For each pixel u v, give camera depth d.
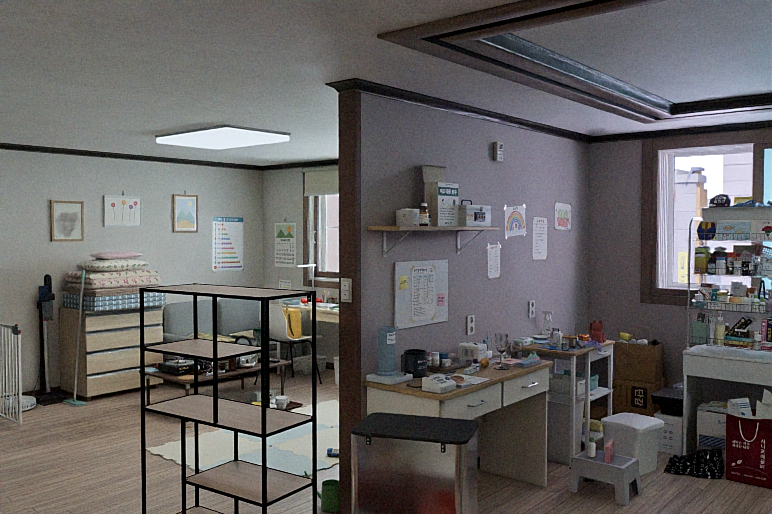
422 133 3.856
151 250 7.028
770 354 4.417
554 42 2.904
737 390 4.878
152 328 6.482
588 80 3.411
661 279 5.280
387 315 3.656
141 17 2.397
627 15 2.537
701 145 4.974
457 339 4.161
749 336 4.378
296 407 5.839
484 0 2.219
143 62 3.044
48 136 5.475
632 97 3.853
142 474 3.288
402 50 2.839
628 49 3.016
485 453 4.314
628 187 5.341
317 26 2.503
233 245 7.806
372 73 3.259
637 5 2.228
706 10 2.479
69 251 6.389
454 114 4.089
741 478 4.108
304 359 7.428
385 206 3.625
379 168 3.582
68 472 4.302
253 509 3.735
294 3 2.248
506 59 2.936
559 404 4.436
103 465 4.430
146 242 6.984
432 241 3.948
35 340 6.172
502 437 4.233
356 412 3.474
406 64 3.081
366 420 2.527
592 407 5.290
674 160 5.292
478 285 4.327
